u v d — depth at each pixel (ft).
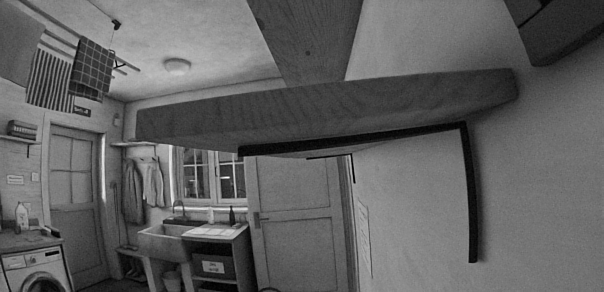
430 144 0.822
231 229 6.325
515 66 0.352
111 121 7.845
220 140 0.498
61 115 5.248
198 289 5.304
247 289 5.555
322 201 6.216
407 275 1.048
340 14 1.688
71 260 4.435
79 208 5.647
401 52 1.018
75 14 3.062
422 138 0.895
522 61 0.329
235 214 7.319
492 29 0.404
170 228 6.951
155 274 5.541
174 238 5.556
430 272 0.769
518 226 0.334
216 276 5.390
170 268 6.395
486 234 0.450
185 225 7.067
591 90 0.167
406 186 1.116
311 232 6.008
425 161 0.875
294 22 1.750
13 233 2.127
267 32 1.852
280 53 2.253
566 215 0.204
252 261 6.520
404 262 1.116
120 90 7.388
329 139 0.583
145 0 3.465
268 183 6.363
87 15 3.246
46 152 4.411
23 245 1.947
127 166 7.826
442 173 0.730
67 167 5.566
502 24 0.366
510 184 0.381
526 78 0.324
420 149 0.922
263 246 5.880
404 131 0.568
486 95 0.358
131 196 7.440
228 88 8.441
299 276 5.676
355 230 3.375
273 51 2.196
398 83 0.379
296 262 5.790
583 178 0.180
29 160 3.673
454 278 0.573
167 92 8.409
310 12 1.638
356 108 0.376
